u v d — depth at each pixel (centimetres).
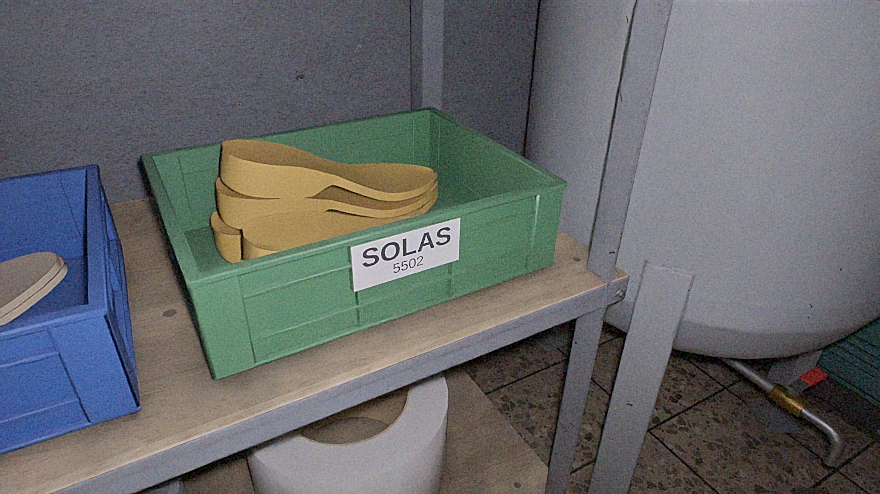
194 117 86.5
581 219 78.5
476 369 133.9
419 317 61.1
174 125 85.6
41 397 44.3
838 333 75.1
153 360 54.8
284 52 88.7
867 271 68.6
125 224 77.1
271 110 91.9
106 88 79.0
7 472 44.0
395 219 69.4
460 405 108.5
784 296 69.5
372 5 92.2
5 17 70.1
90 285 44.8
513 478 95.1
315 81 93.3
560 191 63.1
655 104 64.7
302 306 53.3
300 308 53.3
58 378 44.2
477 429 103.7
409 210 73.5
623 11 63.8
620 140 59.9
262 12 84.5
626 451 88.8
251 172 61.5
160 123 84.5
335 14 89.9
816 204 63.0
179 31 80.2
